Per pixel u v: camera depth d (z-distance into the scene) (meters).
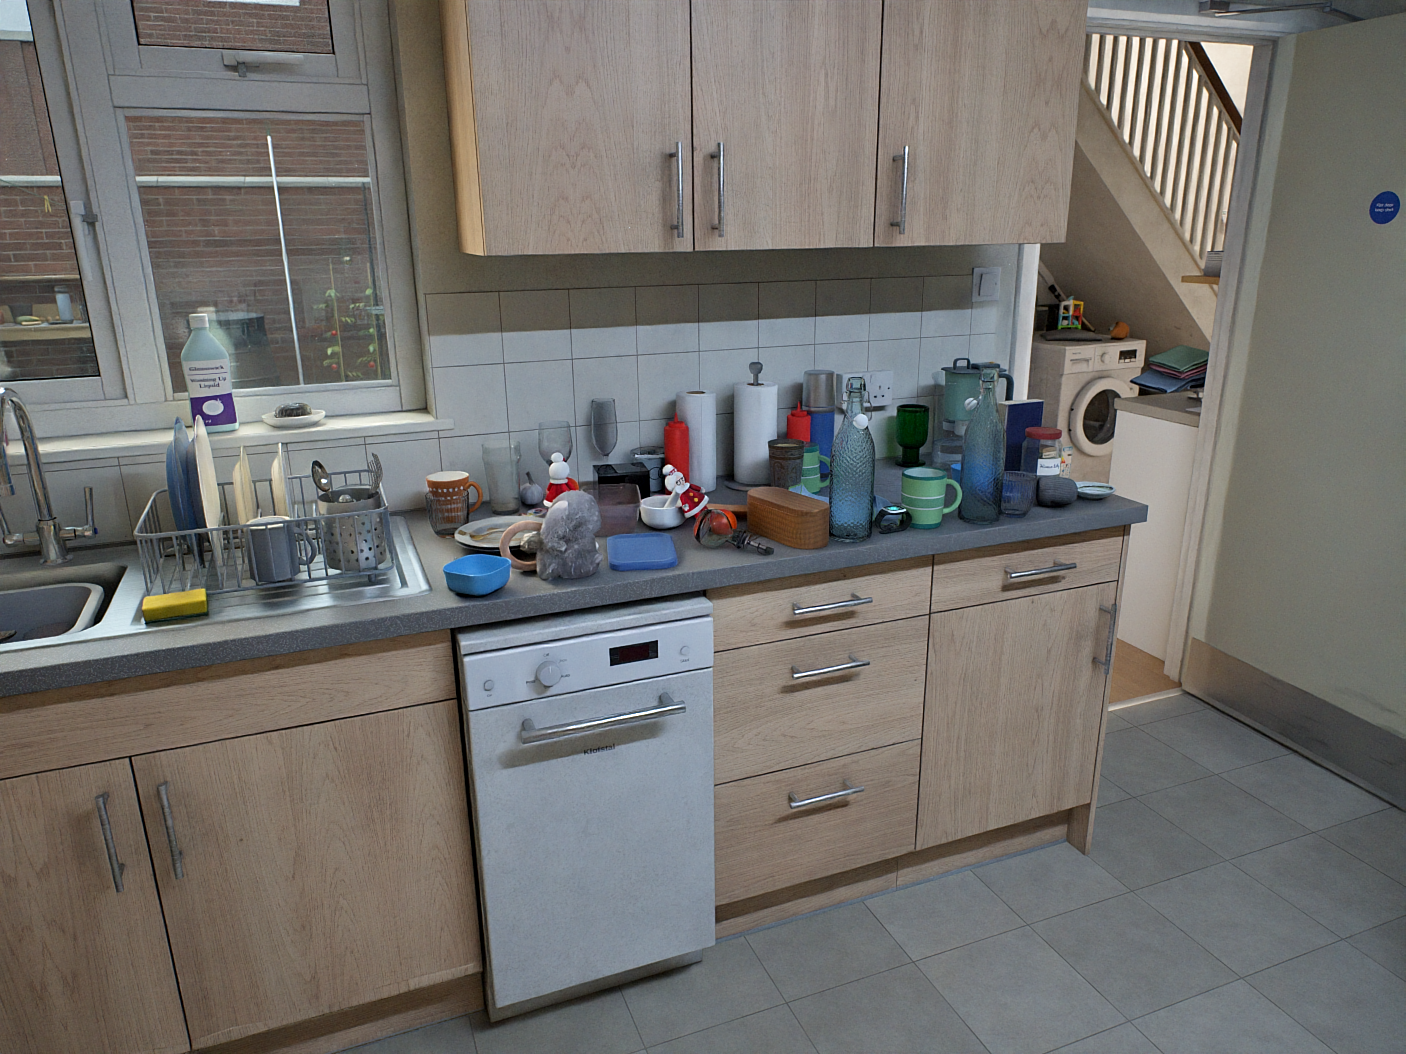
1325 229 2.610
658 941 1.933
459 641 1.624
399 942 1.784
